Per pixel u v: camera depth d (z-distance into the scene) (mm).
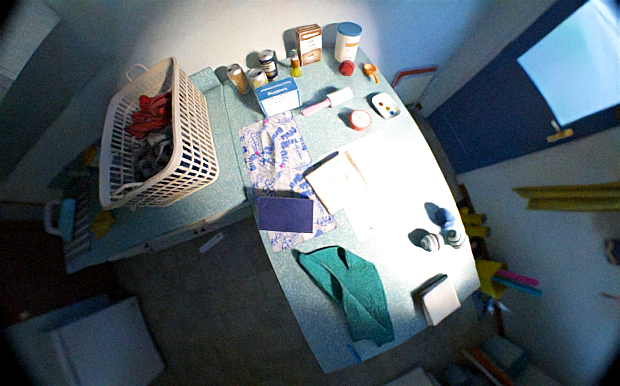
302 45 505
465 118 1102
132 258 1212
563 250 500
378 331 373
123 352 668
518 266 854
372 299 420
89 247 420
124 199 272
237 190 496
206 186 498
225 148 527
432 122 1496
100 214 459
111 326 708
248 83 549
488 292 962
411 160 521
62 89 220
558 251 533
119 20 208
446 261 444
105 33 209
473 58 791
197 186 459
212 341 1068
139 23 249
